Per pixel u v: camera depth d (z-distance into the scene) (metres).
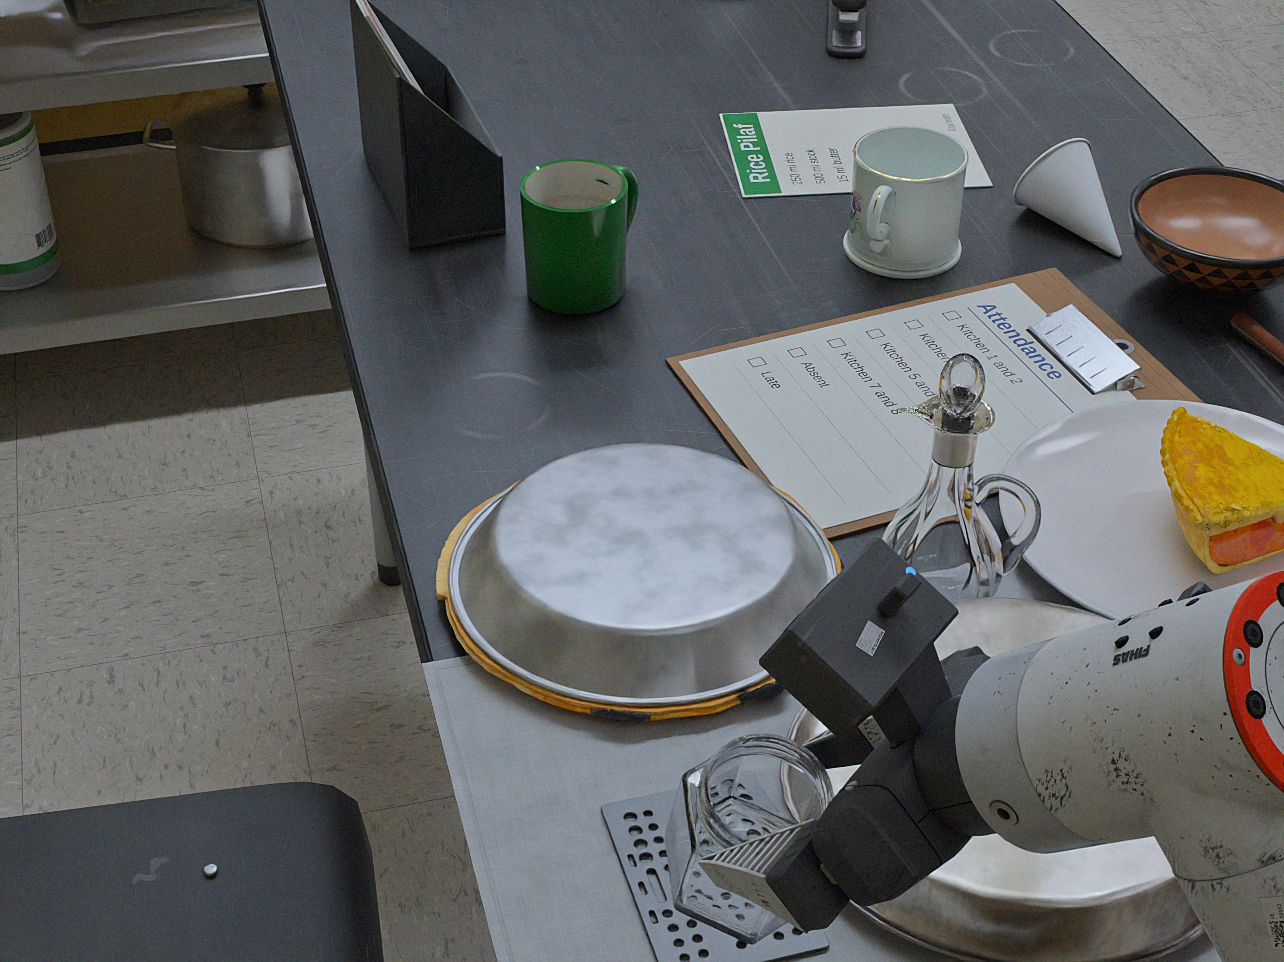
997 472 1.315
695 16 1.893
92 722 2.183
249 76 2.341
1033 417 1.364
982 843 0.998
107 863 1.432
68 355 2.759
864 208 1.502
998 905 0.970
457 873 2.011
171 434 2.610
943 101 1.752
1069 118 1.727
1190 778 0.650
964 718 0.736
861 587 0.776
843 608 0.768
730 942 1.003
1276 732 0.631
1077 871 0.983
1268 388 1.400
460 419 1.370
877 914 1.006
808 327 1.456
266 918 1.396
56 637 2.294
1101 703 0.675
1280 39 3.571
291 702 2.209
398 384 1.404
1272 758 0.626
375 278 1.517
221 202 2.579
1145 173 1.648
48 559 2.406
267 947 1.376
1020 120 1.723
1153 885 0.976
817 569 1.204
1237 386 1.402
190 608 2.335
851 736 0.893
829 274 1.521
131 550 2.420
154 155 2.827
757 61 1.815
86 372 2.725
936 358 1.422
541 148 1.682
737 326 1.463
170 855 1.439
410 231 1.540
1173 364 1.424
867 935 1.011
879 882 0.769
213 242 2.634
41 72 2.304
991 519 1.282
